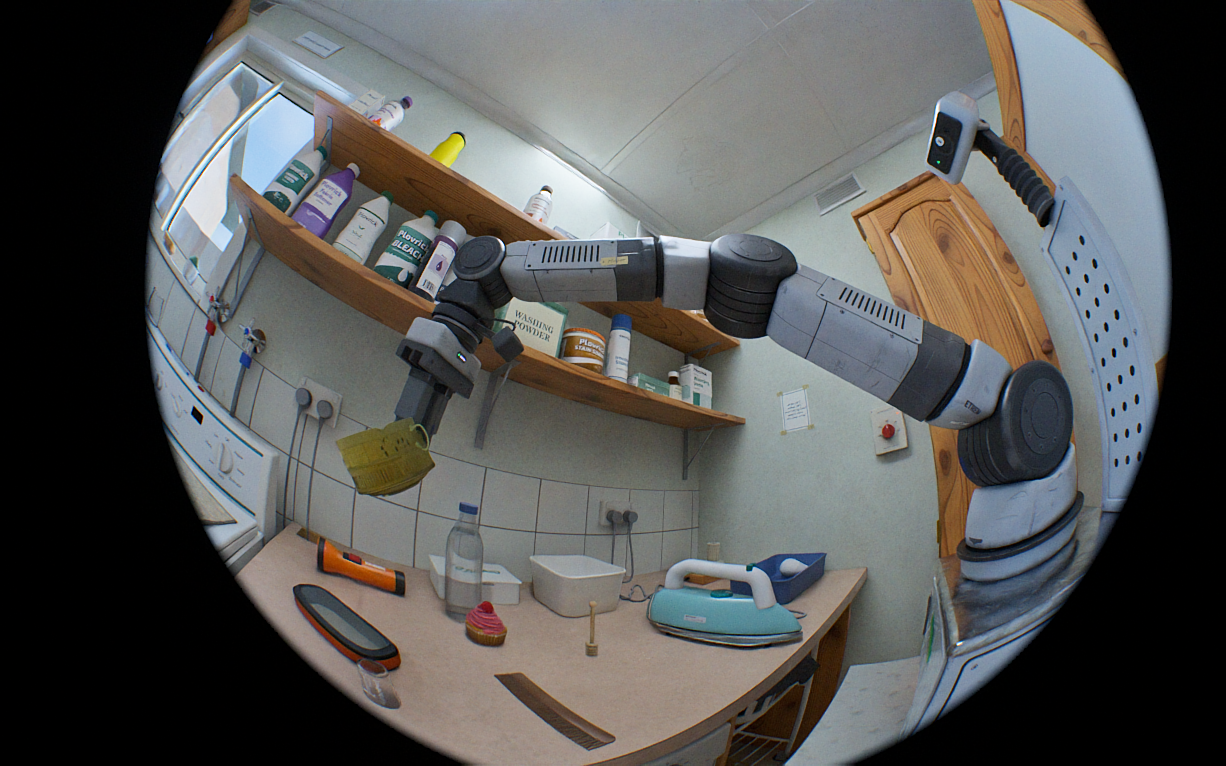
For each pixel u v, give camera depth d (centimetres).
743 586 49.3
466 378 30.8
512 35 81.0
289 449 26.0
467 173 88.8
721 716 9.9
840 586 43.3
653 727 8.0
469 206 68.5
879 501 59.9
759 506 85.6
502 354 28.0
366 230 48.6
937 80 75.5
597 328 105.4
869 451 70.0
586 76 97.4
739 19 77.5
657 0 74.0
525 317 67.8
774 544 74.3
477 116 99.3
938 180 70.3
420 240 58.2
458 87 93.3
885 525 54.5
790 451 88.7
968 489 36.2
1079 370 24.7
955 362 19.3
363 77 61.9
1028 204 14.3
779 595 42.8
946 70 70.1
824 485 74.6
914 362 21.5
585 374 68.3
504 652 18.7
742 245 34.3
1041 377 12.5
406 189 62.4
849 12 66.5
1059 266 12.6
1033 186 13.2
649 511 86.3
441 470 52.5
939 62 68.8
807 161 122.1
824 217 119.0
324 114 38.7
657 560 78.3
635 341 115.6
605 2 74.3
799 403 94.7
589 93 103.3
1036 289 44.2
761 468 92.8
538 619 32.6
